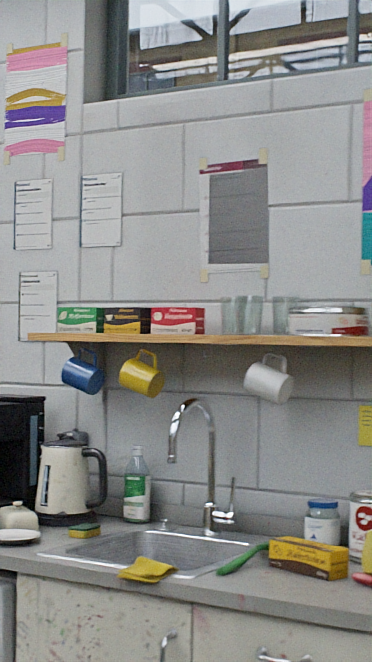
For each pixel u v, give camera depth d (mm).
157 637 2220
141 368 2719
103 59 3175
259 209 2768
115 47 3167
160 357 2931
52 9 3152
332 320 2429
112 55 3173
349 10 2773
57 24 3141
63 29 3129
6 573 2591
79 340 2793
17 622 2427
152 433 2943
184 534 2704
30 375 3182
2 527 2713
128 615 2261
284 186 2731
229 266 2814
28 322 3183
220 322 2829
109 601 2288
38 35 3180
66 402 3107
